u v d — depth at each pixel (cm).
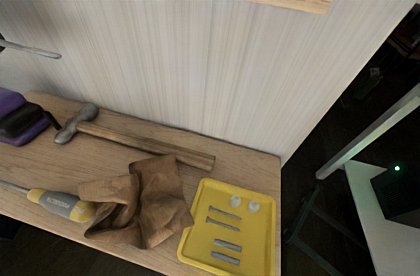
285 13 19.7
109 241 21.1
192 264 22.2
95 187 22.7
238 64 25.4
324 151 140.7
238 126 34.3
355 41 19.9
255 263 24.0
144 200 27.5
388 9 17.4
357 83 220.4
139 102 36.9
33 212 25.7
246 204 29.2
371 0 17.2
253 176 33.1
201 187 29.0
